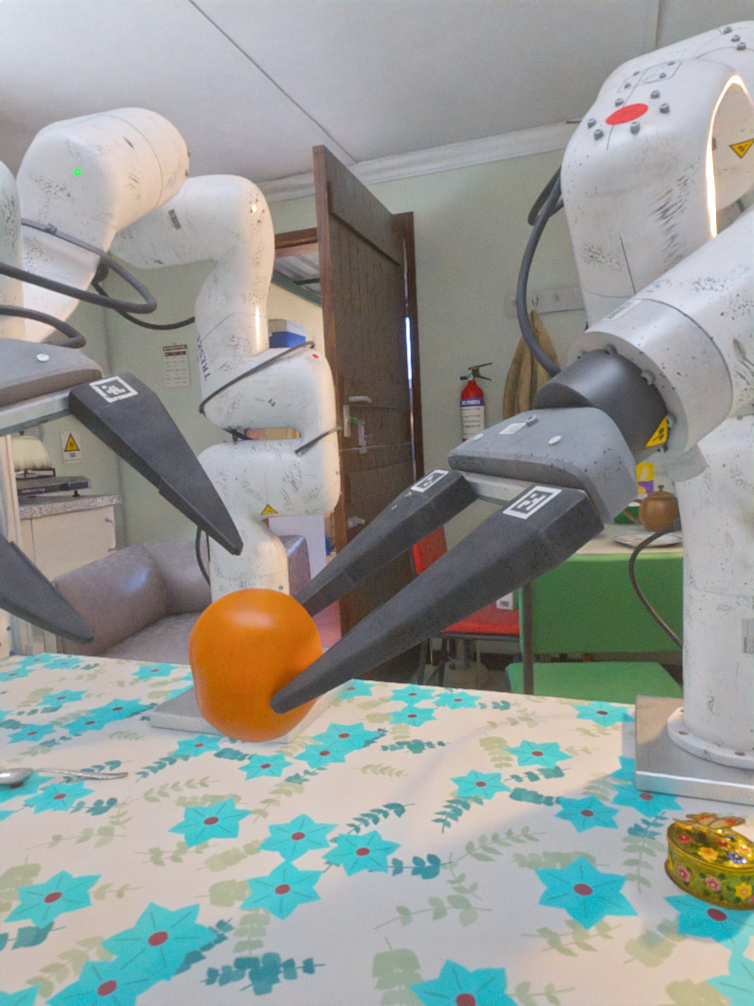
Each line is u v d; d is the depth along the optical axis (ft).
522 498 0.873
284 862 1.764
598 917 1.515
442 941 1.466
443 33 6.761
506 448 1.006
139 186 1.891
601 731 2.415
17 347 1.193
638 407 0.974
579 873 1.664
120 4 6.089
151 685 3.105
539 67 7.494
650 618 4.529
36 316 1.388
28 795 2.178
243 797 2.093
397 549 1.107
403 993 1.338
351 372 7.768
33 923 1.592
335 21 6.478
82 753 2.453
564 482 0.869
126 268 11.629
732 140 1.426
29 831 1.973
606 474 0.830
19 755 2.466
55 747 2.515
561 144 9.049
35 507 8.018
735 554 1.989
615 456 0.836
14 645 3.669
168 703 2.721
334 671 0.813
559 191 1.434
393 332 9.393
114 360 11.947
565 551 0.792
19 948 1.515
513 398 9.509
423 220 9.817
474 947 1.445
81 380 1.235
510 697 2.756
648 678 5.498
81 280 1.820
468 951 1.435
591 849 1.754
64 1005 1.355
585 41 7.041
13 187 1.419
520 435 1.021
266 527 2.756
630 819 1.877
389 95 7.930
